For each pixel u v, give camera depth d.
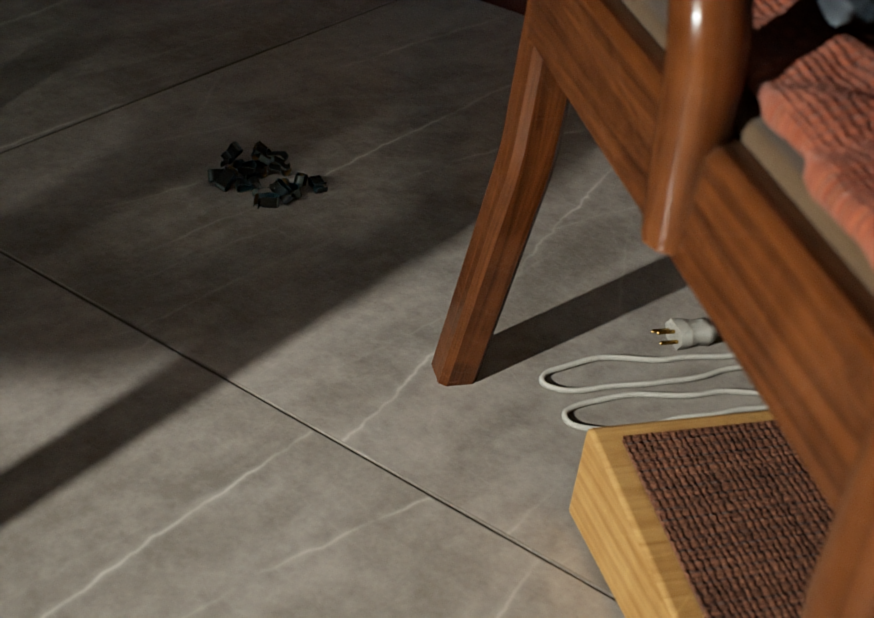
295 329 1.116
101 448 0.957
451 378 1.061
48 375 1.025
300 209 1.299
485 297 0.986
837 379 0.452
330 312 1.145
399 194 1.348
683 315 1.202
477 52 1.714
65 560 0.857
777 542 0.831
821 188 0.473
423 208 1.328
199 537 0.888
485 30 1.788
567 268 1.254
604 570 0.879
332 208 1.308
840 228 0.485
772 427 0.911
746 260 0.521
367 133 1.466
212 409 1.010
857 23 0.607
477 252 0.961
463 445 1.004
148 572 0.856
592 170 1.445
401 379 1.070
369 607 0.850
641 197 0.635
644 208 0.601
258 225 1.263
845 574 0.424
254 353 1.080
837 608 0.428
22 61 1.537
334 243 1.248
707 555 0.816
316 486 0.946
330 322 1.131
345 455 0.979
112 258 1.183
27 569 0.847
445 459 0.987
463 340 1.023
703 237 0.562
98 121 1.421
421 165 1.411
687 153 0.559
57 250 1.185
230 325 1.111
